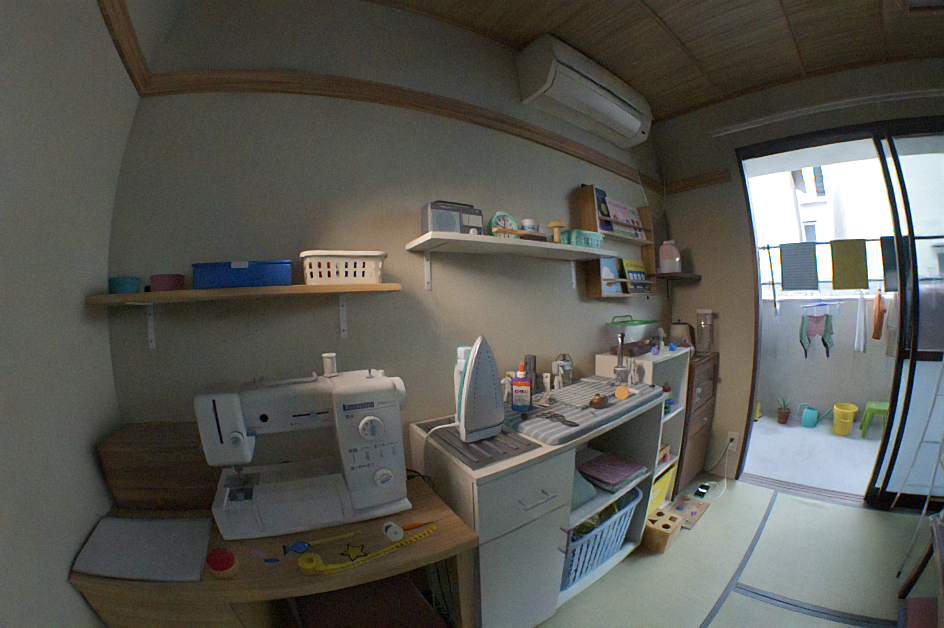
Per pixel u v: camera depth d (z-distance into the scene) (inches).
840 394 60.06
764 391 87.80
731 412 58.19
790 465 50.67
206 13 21.70
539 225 44.89
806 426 64.84
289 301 31.48
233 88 25.65
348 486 21.53
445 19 39.46
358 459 22.05
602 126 53.91
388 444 23.29
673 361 56.19
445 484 29.51
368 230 35.87
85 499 10.69
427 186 39.54
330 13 30.98
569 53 41.77
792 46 26.75
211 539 15.63
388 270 37.17
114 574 7.50
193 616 9.55
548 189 50.28
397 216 37.62
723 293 60.66
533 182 48.62
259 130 28.62
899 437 20.55
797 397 75.50
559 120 52.43
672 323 66.78
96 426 15.61
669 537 39.91
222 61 24.74
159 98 21.21
